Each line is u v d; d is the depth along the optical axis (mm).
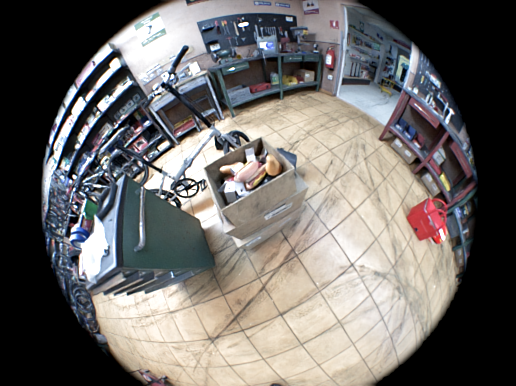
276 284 801
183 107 1753
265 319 684
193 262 589
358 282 681
